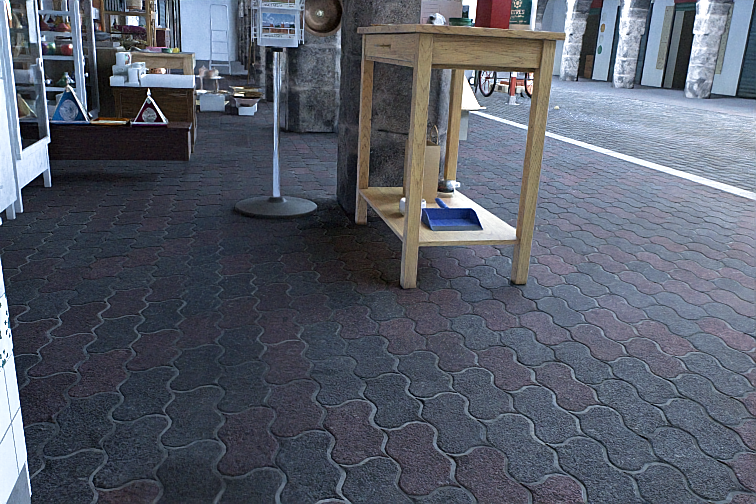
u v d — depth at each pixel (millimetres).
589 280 2407
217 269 2326
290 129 5891
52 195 3240
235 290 2141
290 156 4656
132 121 3599
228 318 1926
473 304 2126
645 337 1944
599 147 5901
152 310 1954
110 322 1859
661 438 1426
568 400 1565
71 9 4039
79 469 1230
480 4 2243
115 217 2913
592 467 1314
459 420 1458
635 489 1257
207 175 3882
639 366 1754
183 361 1661
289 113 5856
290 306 2041
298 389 1556
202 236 2700
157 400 1476
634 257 2718
